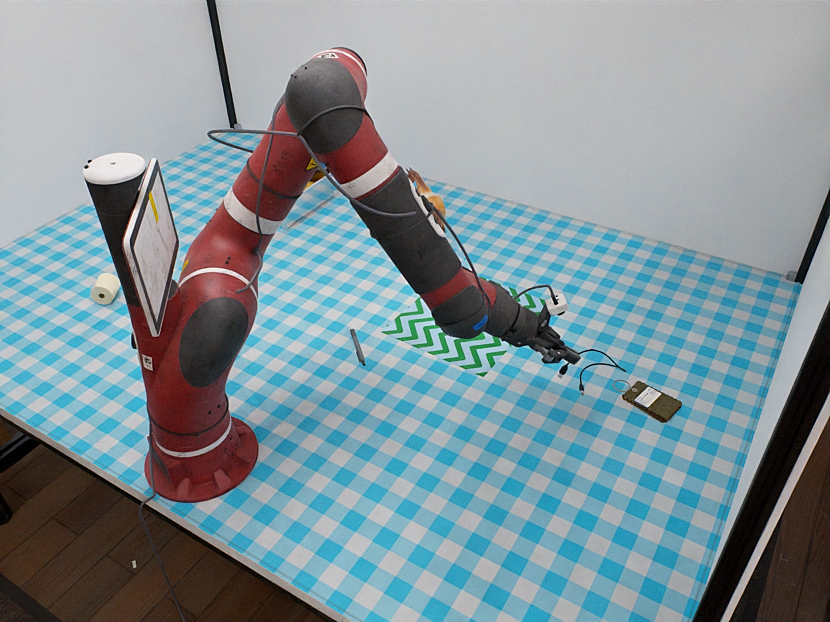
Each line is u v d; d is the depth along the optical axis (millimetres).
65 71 1957
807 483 2255
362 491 1285
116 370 1552
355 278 1808
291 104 969
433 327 1645
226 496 1281
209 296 1128
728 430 1383
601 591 1123
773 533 2112
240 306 1144
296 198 1224
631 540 1195
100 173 953
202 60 2352
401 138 2195
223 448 1284
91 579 2037
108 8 2007
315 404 1459
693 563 1159
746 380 1491
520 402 1453
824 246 1320
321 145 981
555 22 1748
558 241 1927
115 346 1615
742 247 1804
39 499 2261
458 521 1231
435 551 1185
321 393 1484
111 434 1404
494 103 1958
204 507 1263
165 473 1286
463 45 1914
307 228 2004
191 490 1278
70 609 1966
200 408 1176
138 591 2005
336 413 1438
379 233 1051
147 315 984
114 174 952
